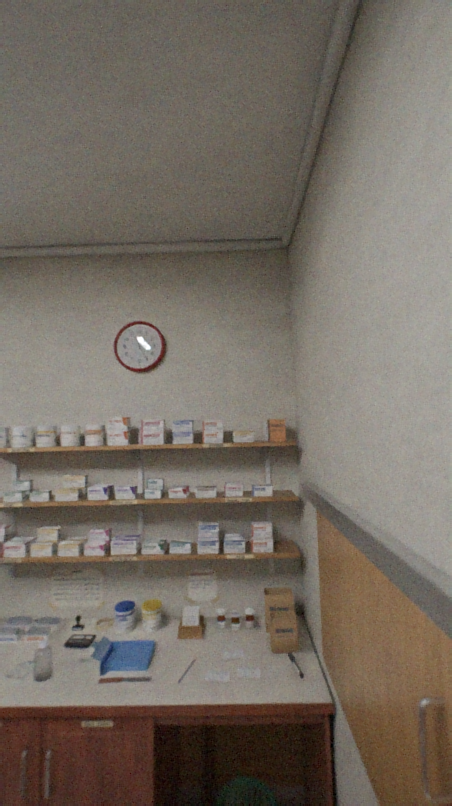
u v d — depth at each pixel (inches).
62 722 48.07
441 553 21.82
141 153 51.32
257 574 70.88
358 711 34.29
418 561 23.15
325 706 47.01
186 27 35.45
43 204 62.14
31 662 56.95
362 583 32.24
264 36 36.43
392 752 26.68
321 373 50.68
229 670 53.99
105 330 75.69
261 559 71.11
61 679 52.92
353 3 32.34
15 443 67.65
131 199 61.38
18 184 57.03
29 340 75.83
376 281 30.56
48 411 74.46
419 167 23.19
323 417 50.19
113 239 73.92
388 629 26.82
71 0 33.01
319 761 51.97
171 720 48.93
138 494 70.60
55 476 73.29
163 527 72.00
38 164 52.92
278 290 75.69
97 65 38.90
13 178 55.67
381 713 28.60
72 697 49.25
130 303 76.08
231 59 38.61
